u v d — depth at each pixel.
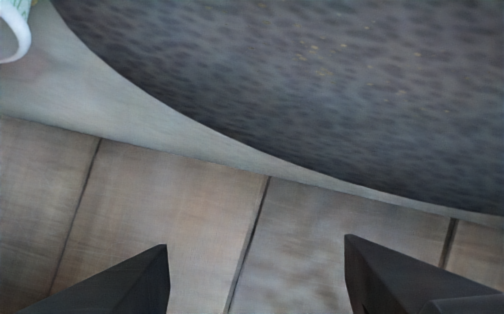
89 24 0.542
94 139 0.802
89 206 0.790
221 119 0.640
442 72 0.466
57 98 0.722
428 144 0.569
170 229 0.771
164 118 0.690
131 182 0.787
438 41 0.435
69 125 0.788
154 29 0.521
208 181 0.773
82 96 0.697
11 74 0.696
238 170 0.769
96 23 0.538
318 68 0.507
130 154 0.792
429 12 0.411
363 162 0.639
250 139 0.664
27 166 0.810
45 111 0.768
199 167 0.777
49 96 0.723
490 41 0.420
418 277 0.169
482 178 0.600
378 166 0.638
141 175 0.786
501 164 0.566
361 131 0.582
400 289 0.163
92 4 0.513
